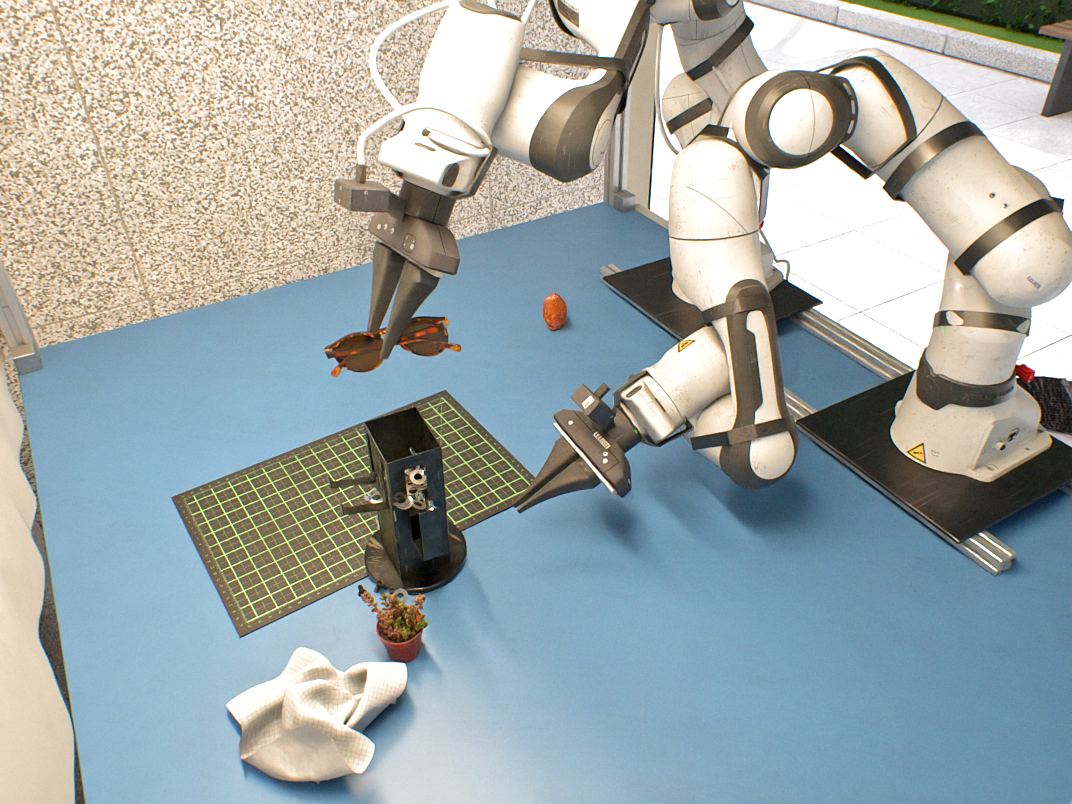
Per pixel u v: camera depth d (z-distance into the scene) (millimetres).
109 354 1551
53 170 1781
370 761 912
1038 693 967
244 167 1974
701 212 1017
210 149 1917
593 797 877
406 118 852
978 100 5230
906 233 3800
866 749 915
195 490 1253
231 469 1293
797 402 1358
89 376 1496
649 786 885
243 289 2122
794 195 4148
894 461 1231
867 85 971
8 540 1023
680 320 1549
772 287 1633
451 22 820
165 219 1943
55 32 1665
